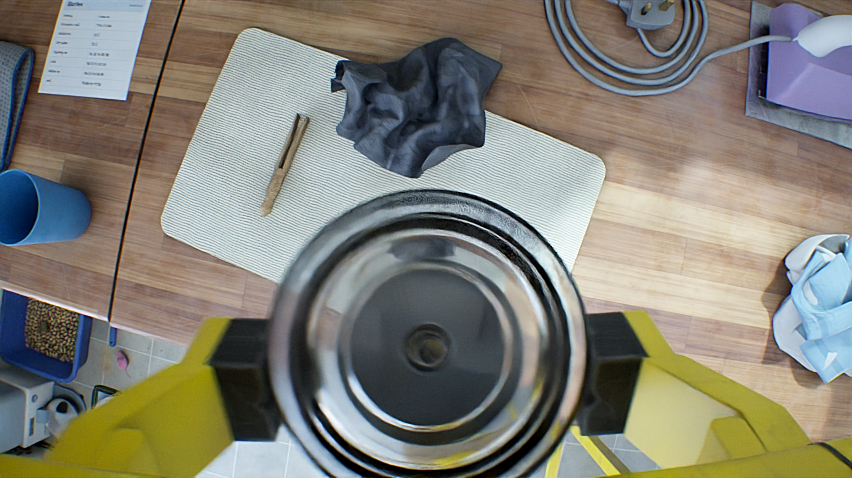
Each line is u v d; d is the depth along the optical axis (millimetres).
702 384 75
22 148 528
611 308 538
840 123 551
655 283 541
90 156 530
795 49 489
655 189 547
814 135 554
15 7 536
